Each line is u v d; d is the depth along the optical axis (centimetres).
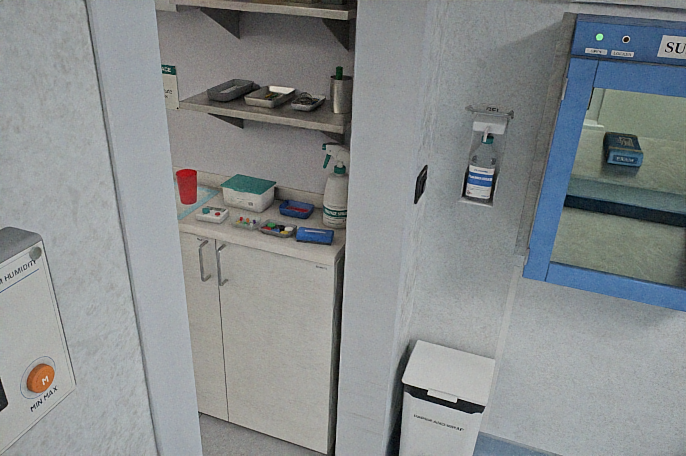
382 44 131.2
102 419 45.7
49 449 40.7
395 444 215.8
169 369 52.6
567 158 138.2
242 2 145.9
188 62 186.2
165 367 51.9
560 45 145.1
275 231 172.1
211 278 184.1
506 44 149.9
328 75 171.1
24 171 34.0
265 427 206.5
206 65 184.3
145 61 41.2
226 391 206.1
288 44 171.3
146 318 47.6
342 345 174.9
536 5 143.5
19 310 32.0
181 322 53.0
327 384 186.0
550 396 192.1
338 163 171.9
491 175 158.0
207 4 149.6
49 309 34.1
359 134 142.8
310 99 164.5
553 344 183.2
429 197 176.5
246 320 186.6
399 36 129.0
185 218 180.4
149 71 41.8
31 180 34.6
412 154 140.2
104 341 44.1
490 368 183.2
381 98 136.8
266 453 210.2
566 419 193.7
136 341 48.0
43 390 34.2
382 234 152.9
